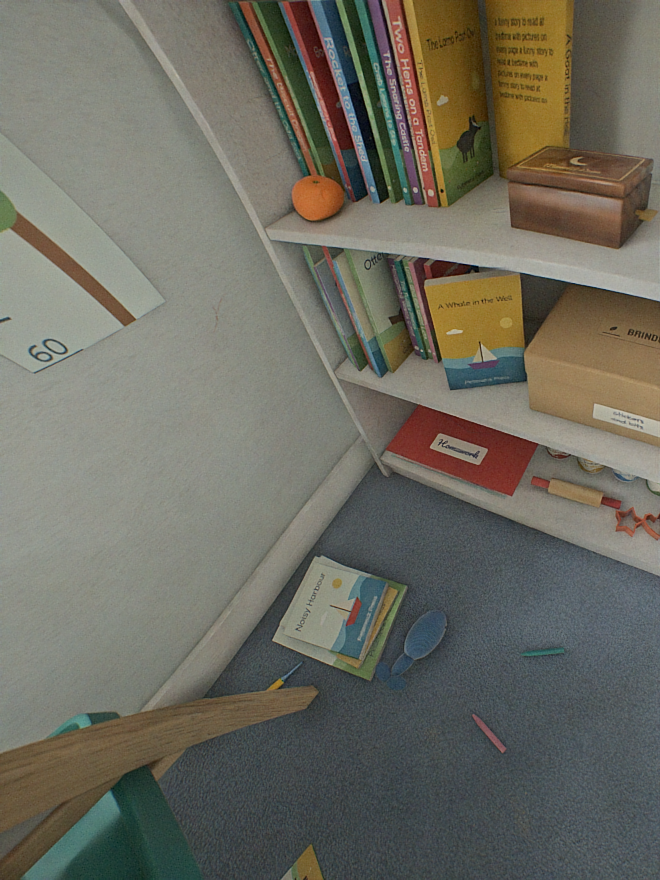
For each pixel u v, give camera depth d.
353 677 0.749
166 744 0.350
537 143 0.469
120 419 0.504
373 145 0.489
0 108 0.379
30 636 0.498
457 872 0.567
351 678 0.748
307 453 0.855
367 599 0.808
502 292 0.557
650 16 0.398
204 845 0.613
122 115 0.433
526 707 0.701
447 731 0.684
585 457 0.607
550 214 0.411
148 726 0.313
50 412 0.446
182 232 0.504
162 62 0.405
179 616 0.662
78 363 0.453
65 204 0.413
